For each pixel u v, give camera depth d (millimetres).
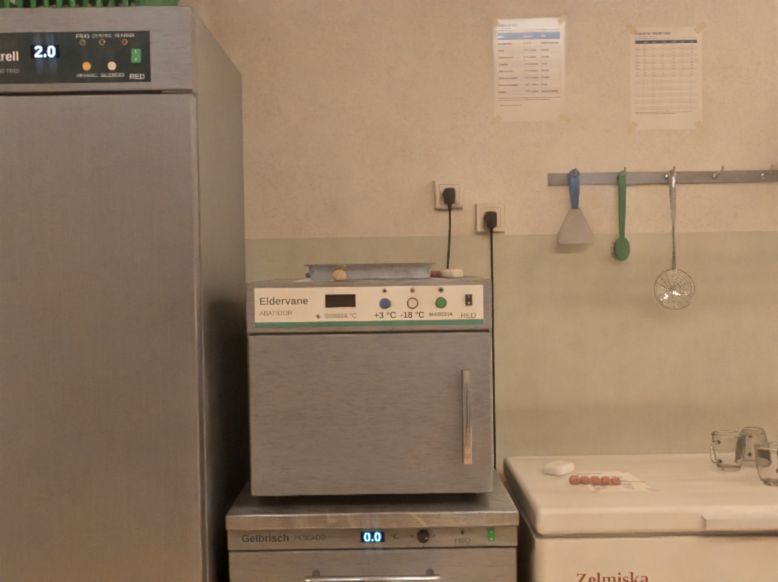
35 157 1999
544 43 2713
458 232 2731
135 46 1994
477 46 2714
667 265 2735
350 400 2121
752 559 2097
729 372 2745
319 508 2132
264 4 2709
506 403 2746
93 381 2014
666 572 2098
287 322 2115
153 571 2027
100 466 2020
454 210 2729
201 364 2056
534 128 2722
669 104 2719
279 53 2714
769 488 2247
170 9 1992
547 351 2742
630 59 2715
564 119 2719
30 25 1993
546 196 2728
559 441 2750
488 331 2128
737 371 2745
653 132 2723
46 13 1992
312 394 2121
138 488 2021
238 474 2538
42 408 2016
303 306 2114
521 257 2733
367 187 2726
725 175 2719
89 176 2001
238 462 2541
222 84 2374
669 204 2730
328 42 2713
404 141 2722
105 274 2007
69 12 1992
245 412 2683
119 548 2025
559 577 2097
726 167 2727
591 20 2713
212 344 2181
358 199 2727
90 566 2026
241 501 2206
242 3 2709
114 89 1998
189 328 2011
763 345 2743
